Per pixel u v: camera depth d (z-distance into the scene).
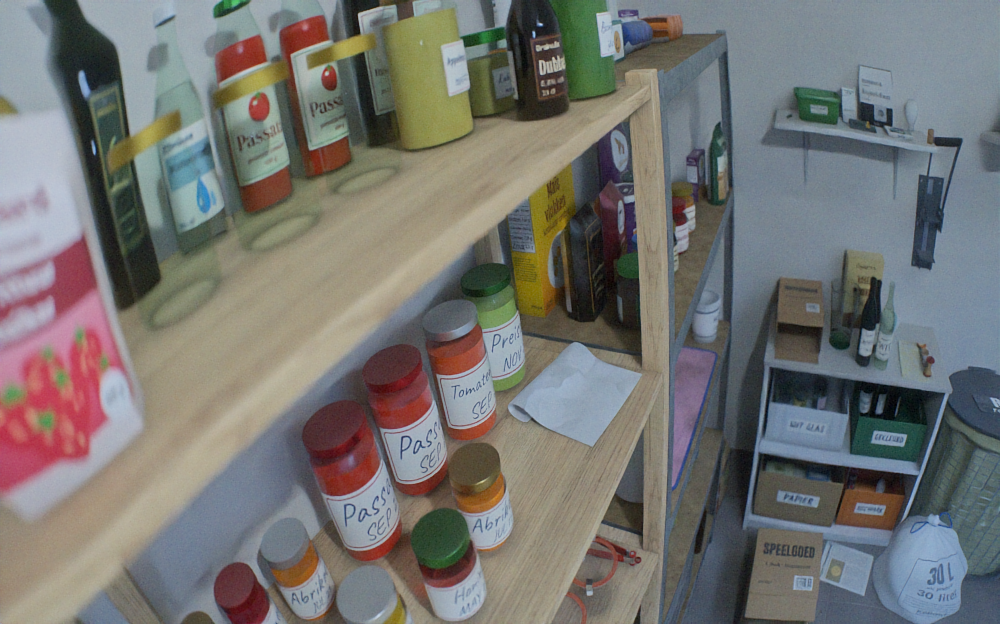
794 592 1.543
